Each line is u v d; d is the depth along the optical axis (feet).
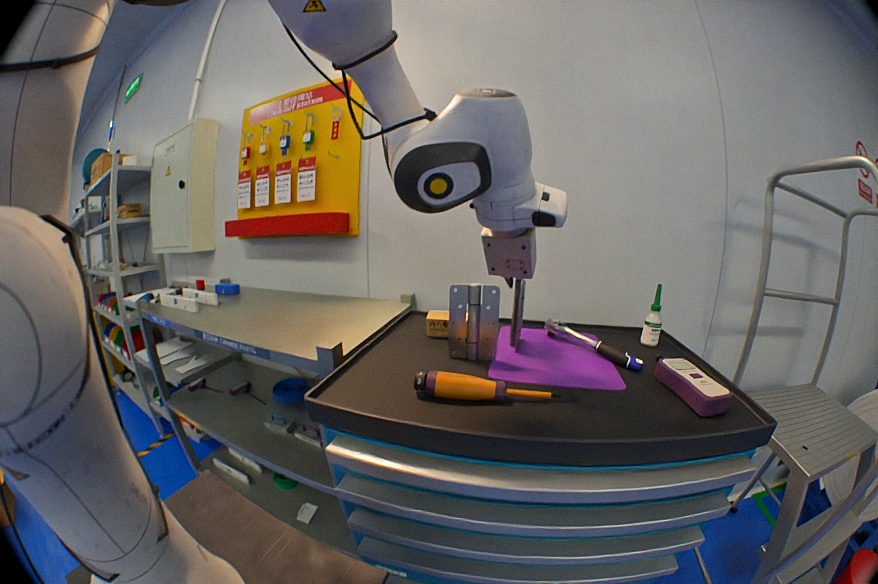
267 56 2.615
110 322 4.154
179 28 2.751
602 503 0.975
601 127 2.192
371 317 2.350
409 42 2.322
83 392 0.180
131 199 3.861
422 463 1.025
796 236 1.816
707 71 1.726
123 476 0.275
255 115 2.783
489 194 1.114
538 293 2.649
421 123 1.106
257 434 2.243
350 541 2.236
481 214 1.228
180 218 2.926
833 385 1.837
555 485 0.896
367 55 0.774
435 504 1.071
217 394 2.717
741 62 1.531
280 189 2.824
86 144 4.610
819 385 1.945
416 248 2.789
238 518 0.804
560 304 2.628
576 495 0.860
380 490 1.126
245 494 2.488
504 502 1.069
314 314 2.350
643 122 2.083
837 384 1.801
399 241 2.808
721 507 0.759
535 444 0.959
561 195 1.191
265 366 3.605
